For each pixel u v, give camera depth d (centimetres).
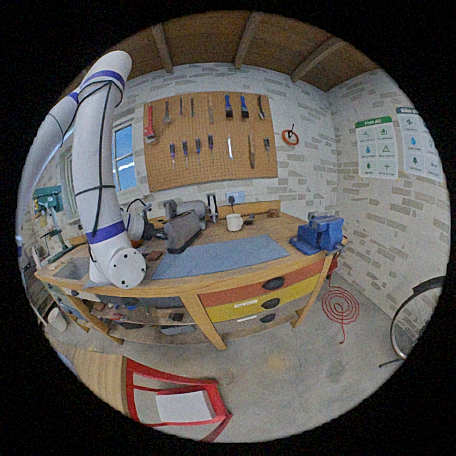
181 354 56.3
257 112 65.8
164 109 52.4
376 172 54.6
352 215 92.1
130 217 30.8
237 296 39.7
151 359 45.9
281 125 74.2
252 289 39.9
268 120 69.4
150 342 48.7
